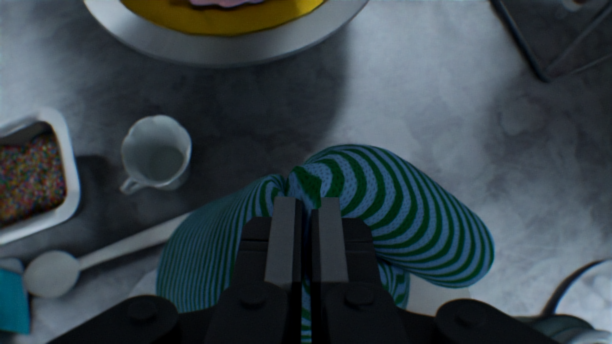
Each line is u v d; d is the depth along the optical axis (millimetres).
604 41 597
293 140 496
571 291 477
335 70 526
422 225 186
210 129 487
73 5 505
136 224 447
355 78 527
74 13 502
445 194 218
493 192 511
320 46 532
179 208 459
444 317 81
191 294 265
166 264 338
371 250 110
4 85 464
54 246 426
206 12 393
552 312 480
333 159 138
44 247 424
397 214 169
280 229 108
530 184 520
